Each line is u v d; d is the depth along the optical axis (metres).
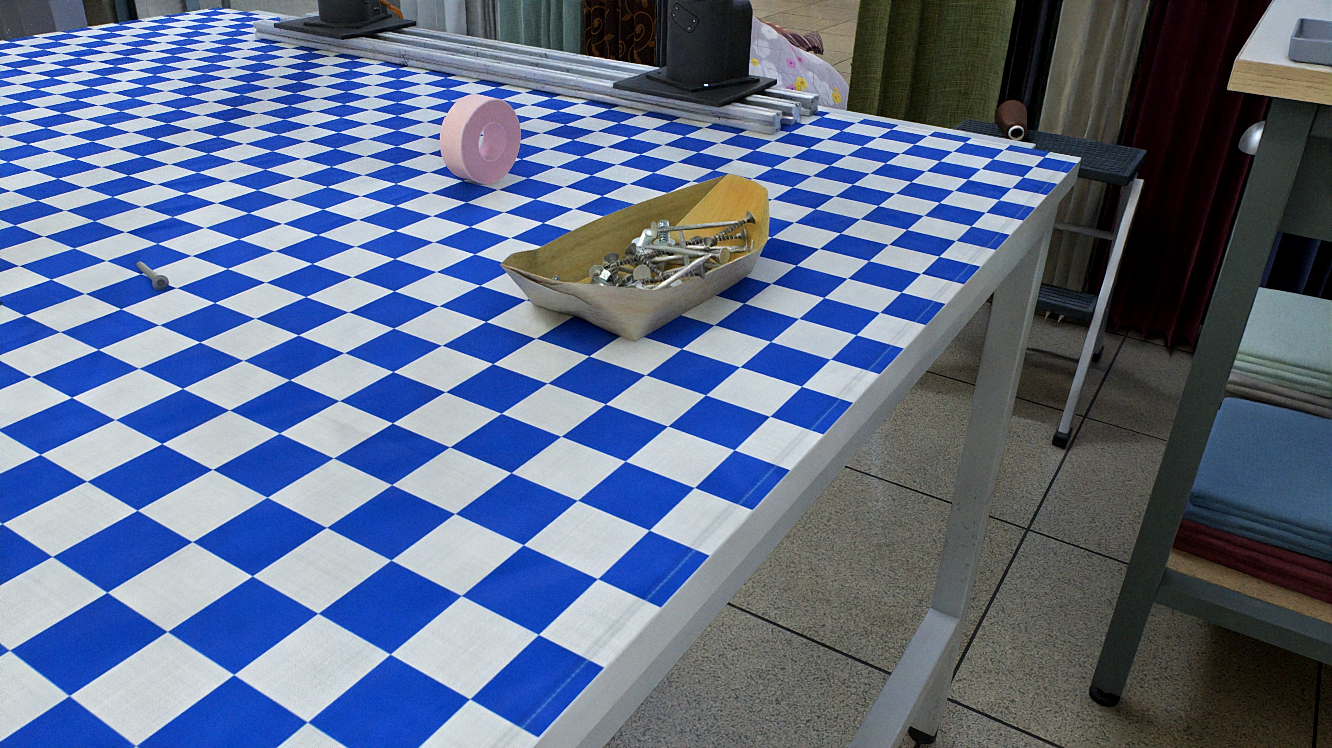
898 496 1.767
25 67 1.158
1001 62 2.254
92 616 0.378
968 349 2.273
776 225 0.768
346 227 0.738
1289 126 0.981
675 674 1.384
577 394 0.535
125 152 0.883
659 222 0.695
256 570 0.405
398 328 0.597
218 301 0.622
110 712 0.338
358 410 0.515
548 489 0.460
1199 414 1.136
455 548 0.421
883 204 0.818
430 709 0.345
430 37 1.287
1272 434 1.377
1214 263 2.195
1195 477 1.168
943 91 2.356
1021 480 1.821
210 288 0.639
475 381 0.544
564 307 0.587
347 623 0.380
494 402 0.526
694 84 1.036
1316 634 1.168
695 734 1.294
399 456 0.479
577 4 2.802
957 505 1.122
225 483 0.456
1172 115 2.130
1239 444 1.355
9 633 0.369
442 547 0.421
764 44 2.964
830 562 1.604
